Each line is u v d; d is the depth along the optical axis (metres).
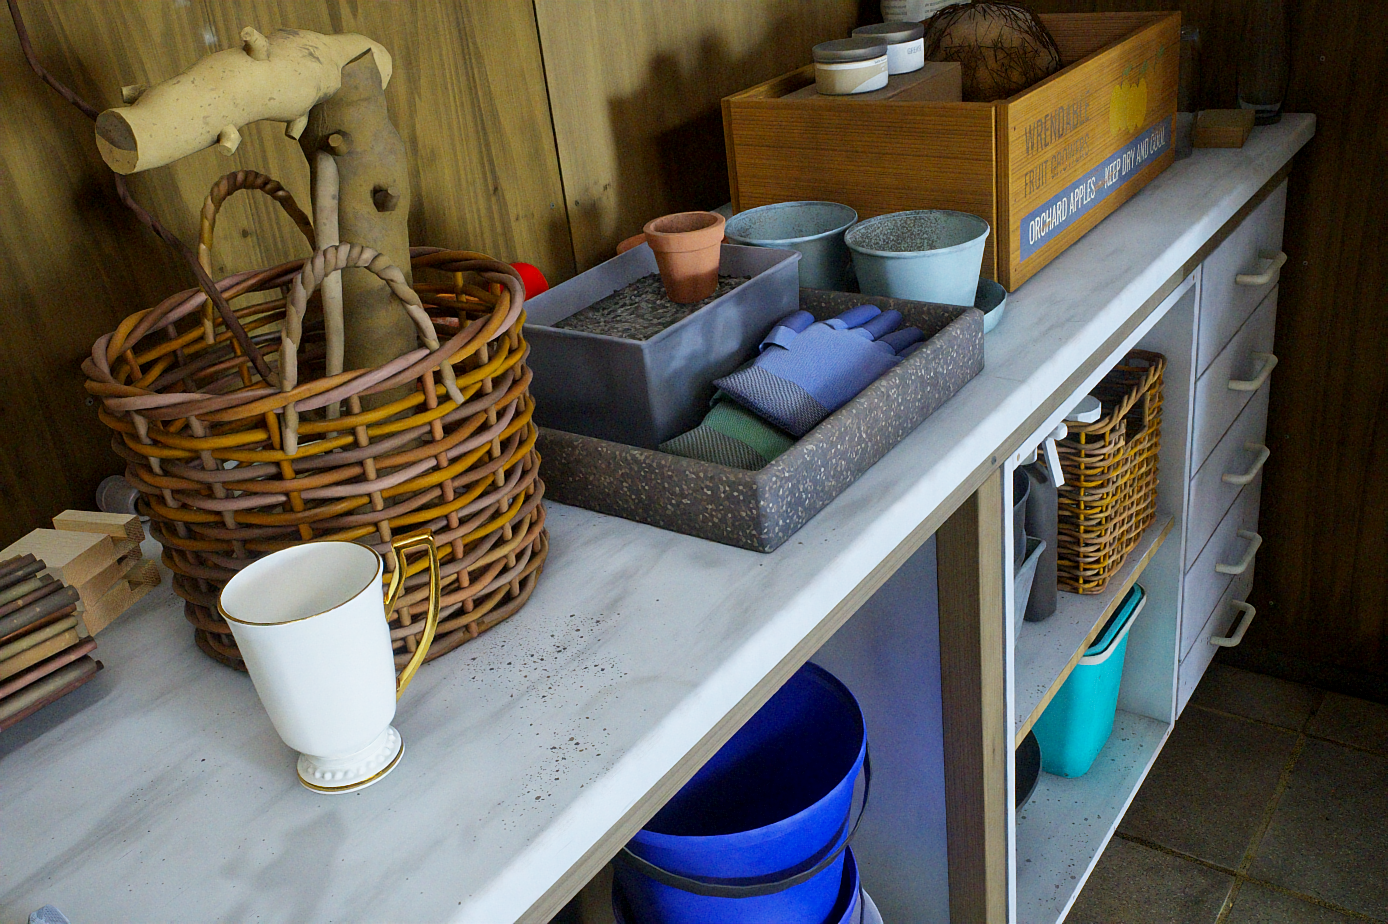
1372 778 1.982
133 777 0.757
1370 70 1.764
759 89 1.439
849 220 1.325
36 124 0.992
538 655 0.823
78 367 1.053
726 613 0.843
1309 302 1.936
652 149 1.599
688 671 0.790
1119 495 1.562
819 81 1.414
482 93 1.356
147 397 0.733
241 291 0.935
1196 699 2.195
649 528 0.957
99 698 0.835
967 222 1.261
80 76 1.013
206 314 0.923
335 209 0.839
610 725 0.750
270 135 1.160
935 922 1.483
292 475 0.747
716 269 1.104
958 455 1.016
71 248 1.031
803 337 1.072
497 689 0.795
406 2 1.257
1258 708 2.156
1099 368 1.339
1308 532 2.086
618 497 0.966
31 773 0.771
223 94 0.747
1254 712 2.148
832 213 1.350
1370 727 2.084
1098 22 1.631
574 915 1.744
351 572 0.733
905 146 1.297
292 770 0.746
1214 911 1.786
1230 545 1.976
